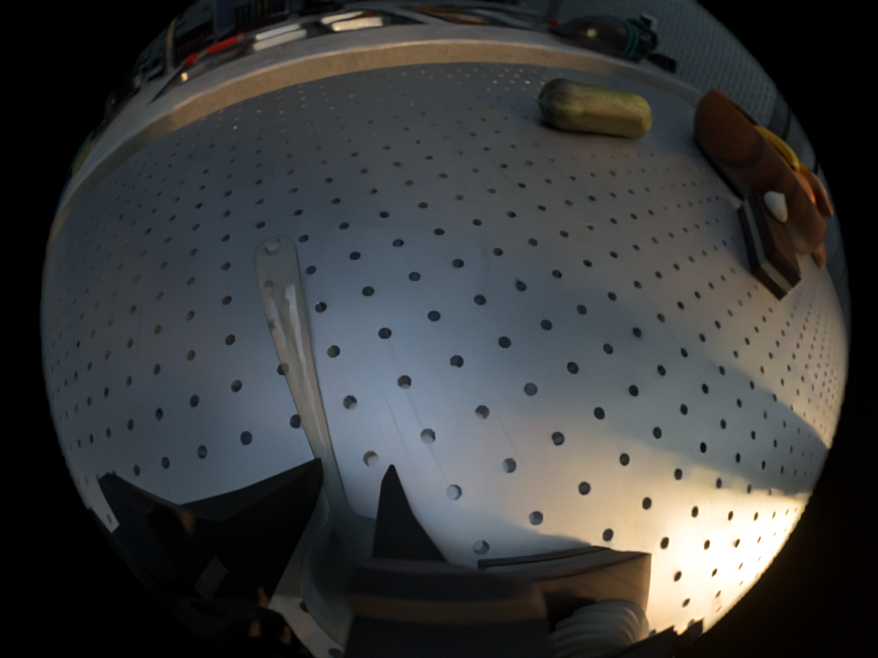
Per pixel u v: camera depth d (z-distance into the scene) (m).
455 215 0.195
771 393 0.150
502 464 0.137
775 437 0.132
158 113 0.266
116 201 0.195
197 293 0.153
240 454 0.116
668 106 0.431
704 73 0.601
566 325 0.162
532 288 0.172
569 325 0.162
